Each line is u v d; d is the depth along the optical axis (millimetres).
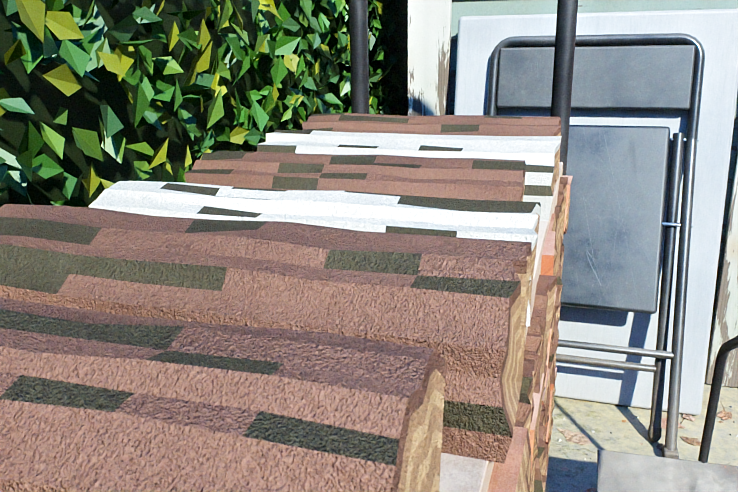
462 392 303
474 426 301
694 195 1417
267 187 656
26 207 454
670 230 1383
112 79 950
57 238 409
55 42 776
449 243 362
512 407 319
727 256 1522
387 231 481
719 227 1412
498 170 608
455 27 1585
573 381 1551
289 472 204
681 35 1364
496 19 1489
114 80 954
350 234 382
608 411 1517
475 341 305
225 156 701
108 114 798
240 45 1166
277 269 355
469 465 298
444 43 1579
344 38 1548
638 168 1401
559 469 1318
